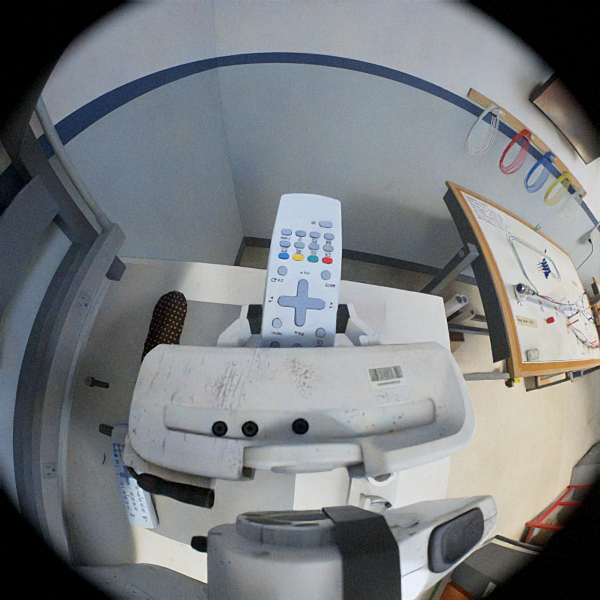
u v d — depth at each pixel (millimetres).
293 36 387
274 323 156
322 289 158
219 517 215
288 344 156
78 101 138
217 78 539
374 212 1152
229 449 82
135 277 389
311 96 627
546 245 607
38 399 153
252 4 245
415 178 892
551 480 648
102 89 170
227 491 238
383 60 428
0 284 96
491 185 761
